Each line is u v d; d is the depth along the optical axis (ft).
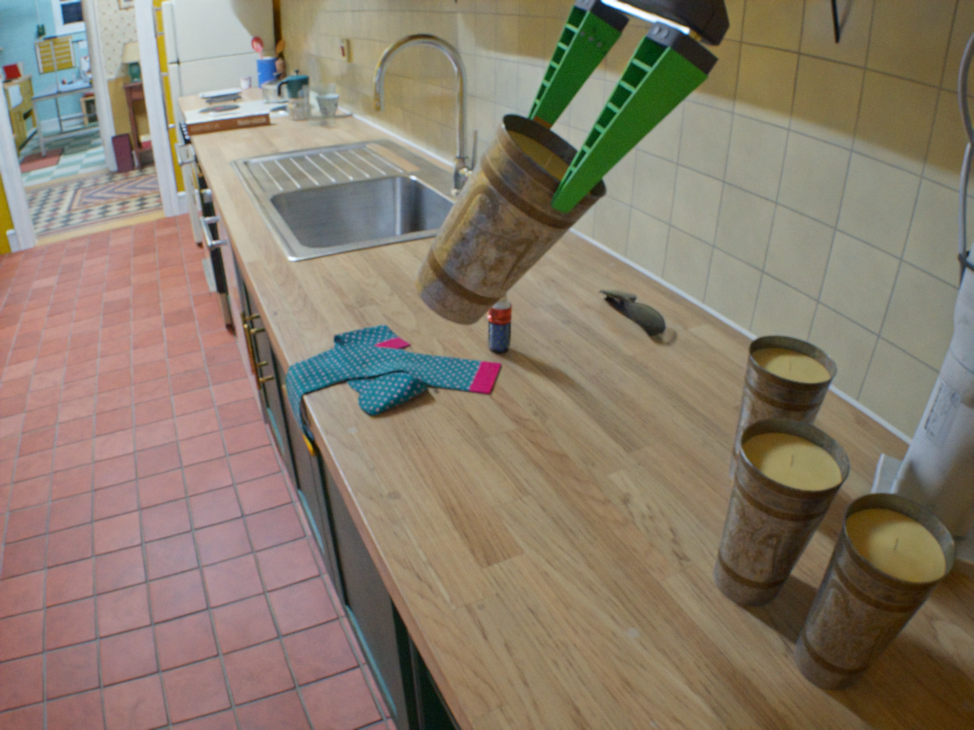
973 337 1.495
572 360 2.754
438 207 4.850
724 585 1.675
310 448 2.658
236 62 10.648
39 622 4.746
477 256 1.464
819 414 2.421
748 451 1.558
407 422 2.372
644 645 1.561
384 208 5.292
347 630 4.989
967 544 1.695
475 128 4.968
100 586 5.174
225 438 7.075
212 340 8.983
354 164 5.608
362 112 7.429
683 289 3.315
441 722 3.224
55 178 18.127
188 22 9.890
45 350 8.741
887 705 1.330
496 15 4.242
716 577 1.715
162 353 8.669
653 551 1.839
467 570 1.784
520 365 2.716
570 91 1.467
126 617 4.918
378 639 3.484
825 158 2.315
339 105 8.247
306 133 6.873
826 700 1.371
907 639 1.494
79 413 7.402
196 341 8.956
